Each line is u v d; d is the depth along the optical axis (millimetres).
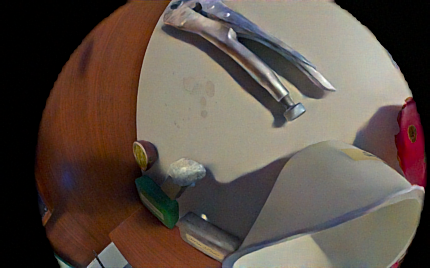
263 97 89
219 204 168
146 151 143
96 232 152
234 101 101
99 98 97
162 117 145
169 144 160
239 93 96
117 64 88
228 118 110
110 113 135
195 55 90
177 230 273
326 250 85
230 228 184
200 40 79
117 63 86
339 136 74
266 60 72
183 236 213
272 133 100
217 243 168
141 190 212
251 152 116
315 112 76
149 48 99
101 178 163
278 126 95
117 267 181
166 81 117
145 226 246
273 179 118
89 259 99
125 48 76
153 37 86
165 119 144
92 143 121
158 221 272
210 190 163
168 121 143
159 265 185
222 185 150
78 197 103
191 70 100
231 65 85
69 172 77
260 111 96
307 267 80
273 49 62
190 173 135
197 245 203
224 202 162
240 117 106
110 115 137
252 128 106
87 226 124
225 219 178
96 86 77
